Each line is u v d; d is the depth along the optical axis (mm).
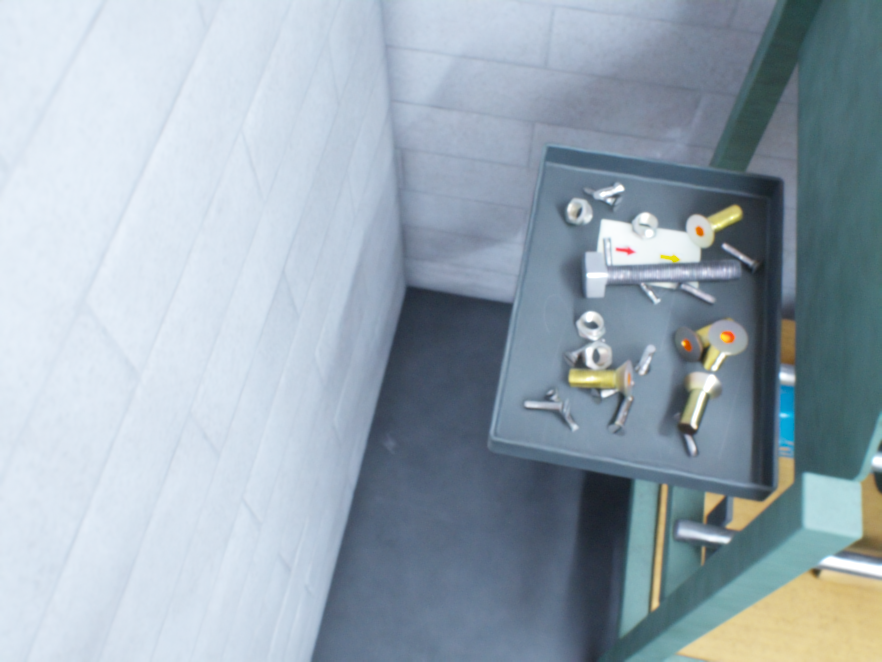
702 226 762
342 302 1231
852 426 615
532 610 1504
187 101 620
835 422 649
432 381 1712
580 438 693
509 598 1514
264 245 846
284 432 1041
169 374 672
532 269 769
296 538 1203
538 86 1243
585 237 785
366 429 1617
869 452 582
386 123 1320
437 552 1552
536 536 1565
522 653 1471
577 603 1509
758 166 1295
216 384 780
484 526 1574
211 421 783
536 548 1555
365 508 1591
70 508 552
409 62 1252
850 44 771
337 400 1315
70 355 523
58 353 511
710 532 951
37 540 520
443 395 1697
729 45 1114
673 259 771
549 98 1259
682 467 682
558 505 1592
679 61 1153
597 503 1594
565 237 785
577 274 766
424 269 1743
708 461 684
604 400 709
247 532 956
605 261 752
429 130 1372
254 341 865
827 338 698
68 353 521
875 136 670
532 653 1471
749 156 1110
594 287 728
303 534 1242
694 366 723
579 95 1242
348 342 1321
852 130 726
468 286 1766
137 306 599
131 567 669
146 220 589
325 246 1082
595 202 803
